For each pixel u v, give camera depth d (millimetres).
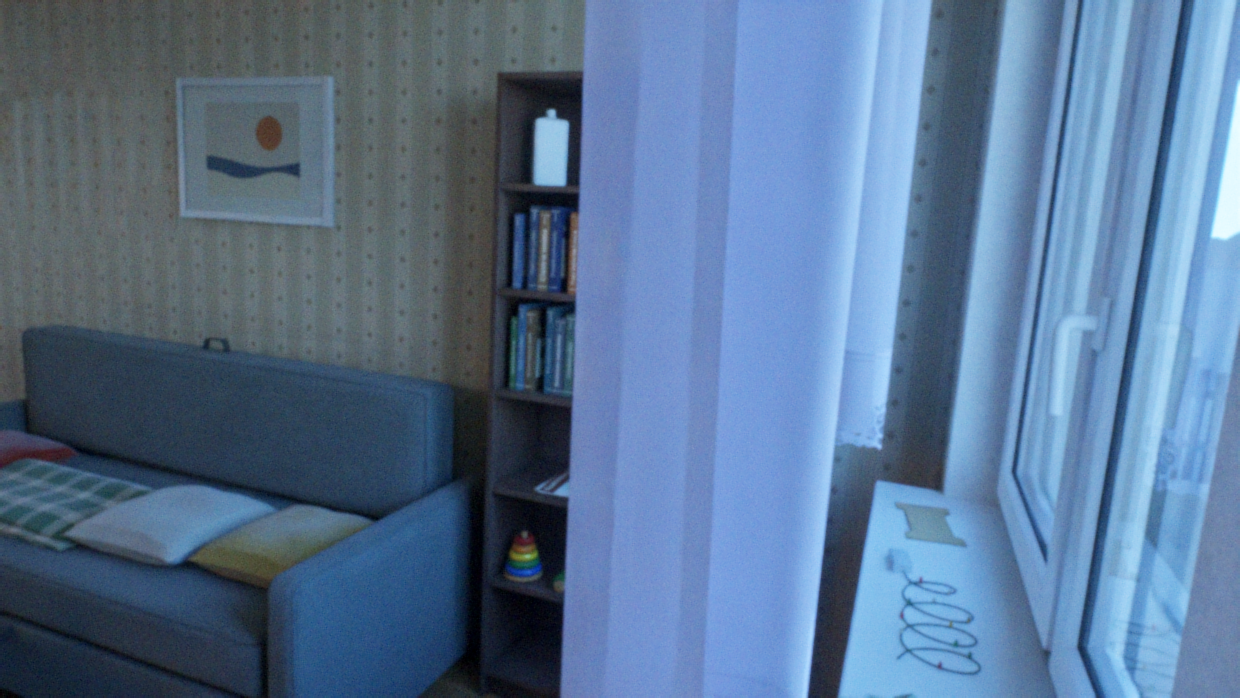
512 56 2342
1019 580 1357
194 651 1839
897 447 2081
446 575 2285
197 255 2914
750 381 362
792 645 383
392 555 2024
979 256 1678
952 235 1965
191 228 2908
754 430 364
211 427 2624
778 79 340
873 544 1477
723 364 366
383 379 2407
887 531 1545
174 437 2697
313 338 2763
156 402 2711
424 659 2222
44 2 3035
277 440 2524
